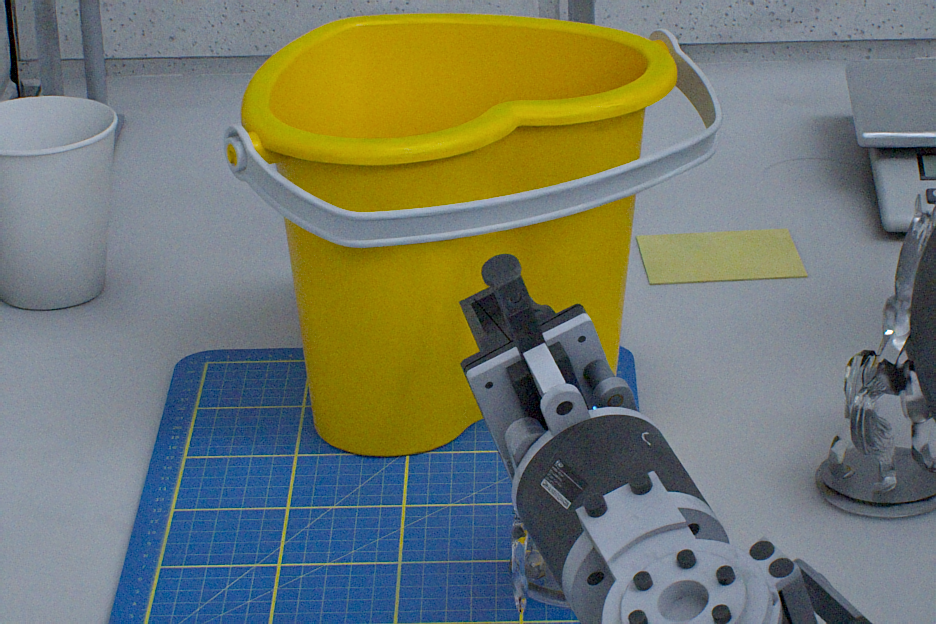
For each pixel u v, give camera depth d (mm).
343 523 1178
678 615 849
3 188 1366
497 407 938
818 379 1301
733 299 1389
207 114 1663
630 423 920
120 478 1231
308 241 1191
